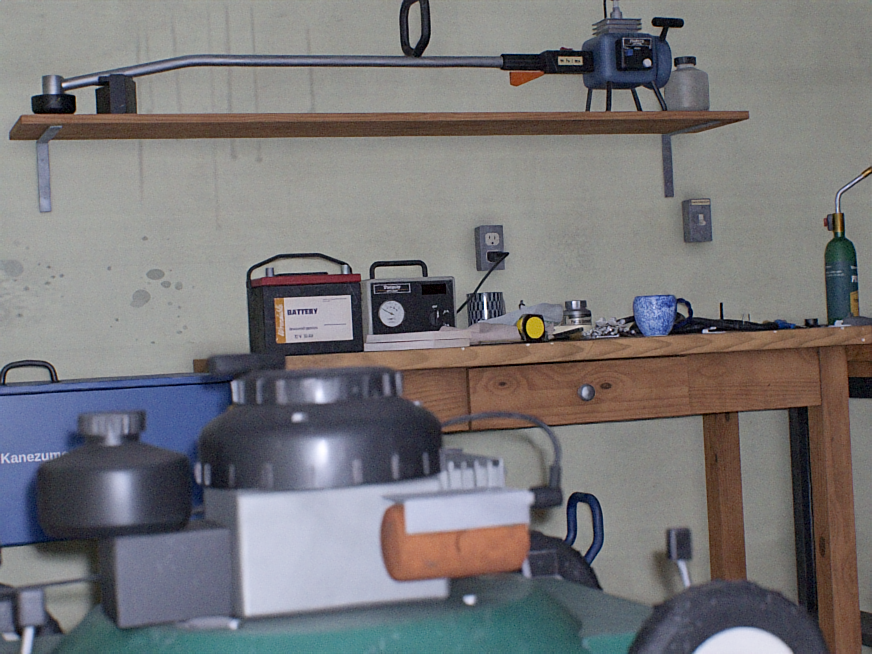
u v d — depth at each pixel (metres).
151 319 3.710
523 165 4.006
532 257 4.008
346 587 1.479
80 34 3.675
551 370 3.368
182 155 3.741
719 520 4.035
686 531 1.503
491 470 1.561
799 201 4.247
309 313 3.254
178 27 3.745
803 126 4.256
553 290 4.023
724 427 4.041
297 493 1.468
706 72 4.170
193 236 3.745
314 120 3.546
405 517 1.432
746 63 4.207
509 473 3.976
